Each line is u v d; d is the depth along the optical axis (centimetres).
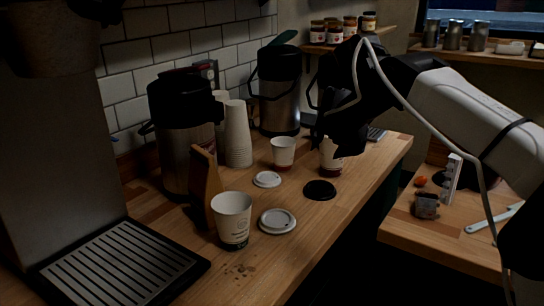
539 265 36.2
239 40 134.8
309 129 141.1
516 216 37.0
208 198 82.8
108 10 41.9
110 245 77.4
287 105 128.4
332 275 100.2
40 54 48.3
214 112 85.9
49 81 65.2
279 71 122.2
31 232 69.2
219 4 122.0
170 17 107.1
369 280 142.6
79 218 76.9
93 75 71.7
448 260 78.8
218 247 81.3
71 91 68.9
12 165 63.6
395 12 232.9
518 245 37.5
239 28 133.2
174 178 94.4
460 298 82.4
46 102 65.7
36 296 69.6
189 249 80.9
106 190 80.6
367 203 111.6
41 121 65.8
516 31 203.9
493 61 189.1
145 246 76.9
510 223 37.7
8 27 45.7
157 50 106.2
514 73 208.1
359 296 135.0
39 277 70.0
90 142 74.7
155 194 101.5
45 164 68.3
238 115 106.9
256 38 142.8
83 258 74.0
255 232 85.7
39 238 70.8
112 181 81.3
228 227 75.8
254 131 140.5
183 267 71.2
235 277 73.1
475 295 79.9
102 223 81.9
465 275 79.5
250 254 79.0
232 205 82.6
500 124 38.5
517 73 207.2
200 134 90.5
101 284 67.6
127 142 105.5
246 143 111.2
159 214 92.9
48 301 68.5
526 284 39.0
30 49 47.7
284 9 153.4
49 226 71.9
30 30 46.2
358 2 212.6
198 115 87.9
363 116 56.6
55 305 65.0
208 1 117.8
